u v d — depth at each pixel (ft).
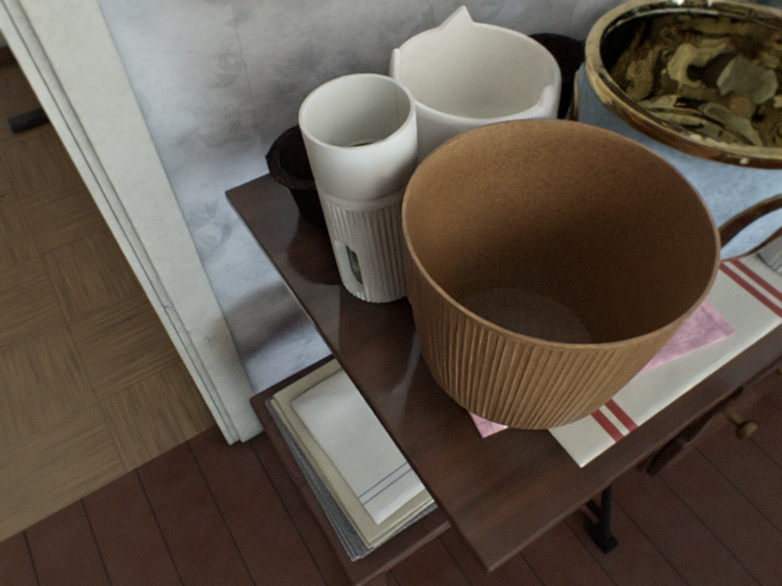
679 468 4.028
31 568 3.672
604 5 3.155
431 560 3.691
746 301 1.767
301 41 2.304
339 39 2.392
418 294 1.222
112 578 3.637
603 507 3.468
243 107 2.361
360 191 1.384
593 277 1.624
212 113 2.303
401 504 2.406
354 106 1.493
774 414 4.258
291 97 2.454
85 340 4.649
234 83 2.267
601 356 1.059
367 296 1.746
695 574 3.638
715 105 1.845
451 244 1.594
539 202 1.568
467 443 1.510
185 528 3.809
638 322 1.471
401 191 1.437
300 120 1.352
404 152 1.352
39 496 3.933
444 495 1.433
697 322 1.709
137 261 2.592
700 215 1.238
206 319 3.046
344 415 2.624
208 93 2.236
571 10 3.039
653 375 1.622
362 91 1.459
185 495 3.934
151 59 2.033
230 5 2.056
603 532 3.615
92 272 5.049
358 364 1.647
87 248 5.208
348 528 2.413
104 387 4.406
